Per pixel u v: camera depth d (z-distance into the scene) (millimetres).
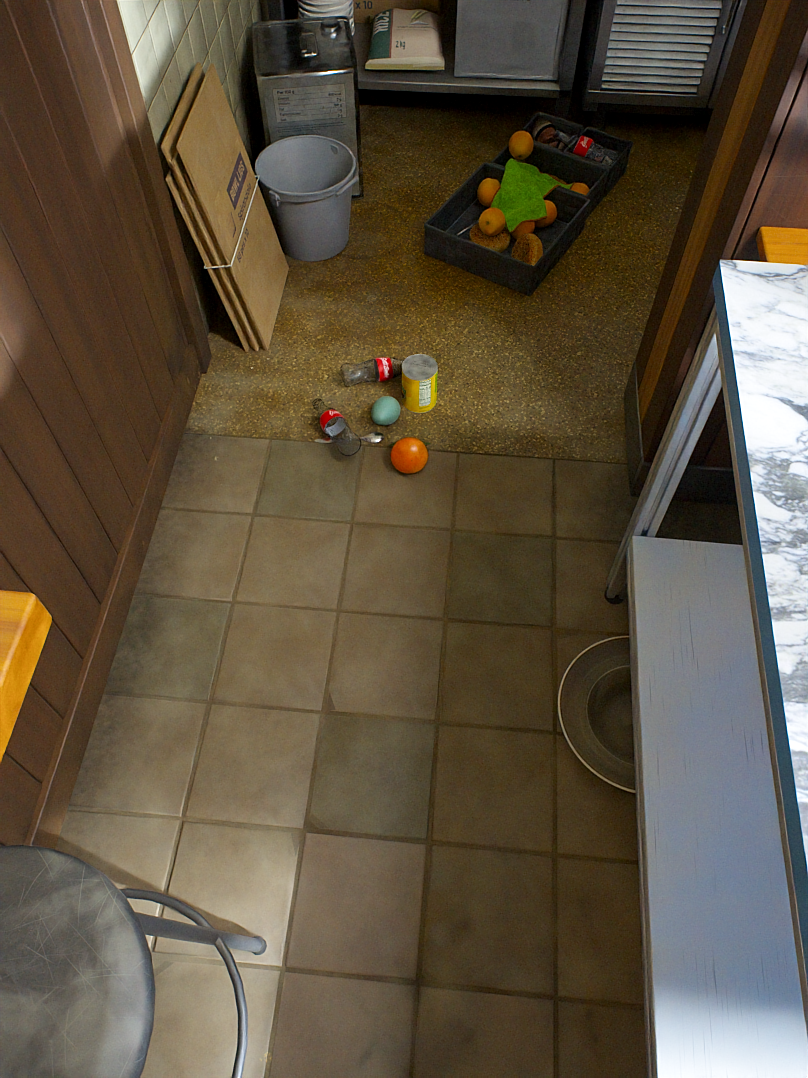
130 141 1429
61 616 1316
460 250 2036
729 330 913
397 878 1306
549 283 2052
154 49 1516
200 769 1401
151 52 1499
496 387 1866
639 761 1186
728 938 1046
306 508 1691
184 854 1327
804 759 652
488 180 2166
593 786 1381
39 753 1280
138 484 1596
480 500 1698
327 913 1279
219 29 1868
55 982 695
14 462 1142
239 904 1286
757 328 912
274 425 1810
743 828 1118
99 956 707
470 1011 1206
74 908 727
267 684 1483
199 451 1773
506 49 2193
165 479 1706
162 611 1564
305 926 1269
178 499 1704
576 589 1585
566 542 1642
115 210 1402
